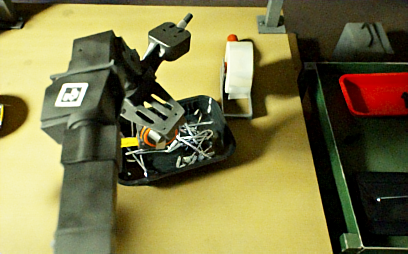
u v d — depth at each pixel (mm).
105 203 258
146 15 897
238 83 655
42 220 579
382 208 609
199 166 597
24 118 700
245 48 648
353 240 556
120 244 557
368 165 682
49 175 627
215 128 689
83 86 311
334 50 1935
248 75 645
